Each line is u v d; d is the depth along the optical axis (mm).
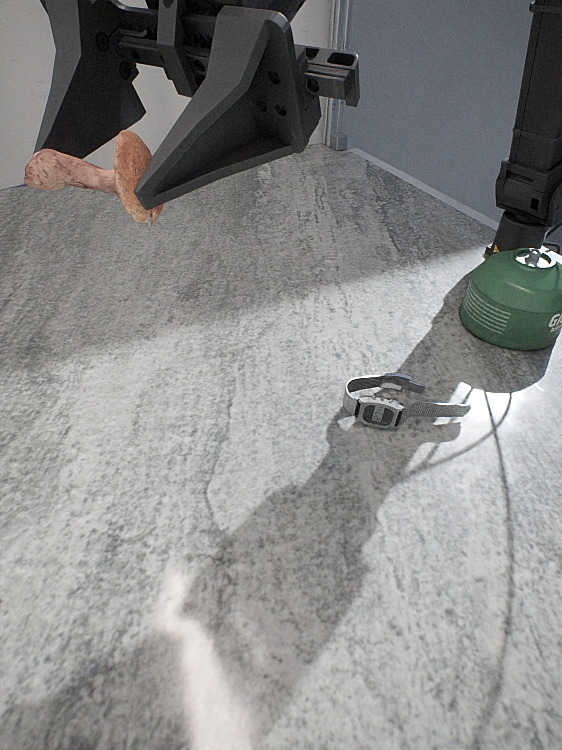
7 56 715
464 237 703
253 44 179
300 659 284
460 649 290
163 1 206
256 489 372
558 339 522
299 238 692
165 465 388
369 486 376
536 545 341
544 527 352
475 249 676
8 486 371
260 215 749
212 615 302
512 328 488
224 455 397
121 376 467
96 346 500
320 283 601
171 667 280
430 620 302
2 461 388
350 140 1884
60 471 382
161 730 257
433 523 353
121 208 760
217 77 190
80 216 736
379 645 291
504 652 289
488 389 461
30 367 474
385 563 329
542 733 259
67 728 257
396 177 882
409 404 444
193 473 383
